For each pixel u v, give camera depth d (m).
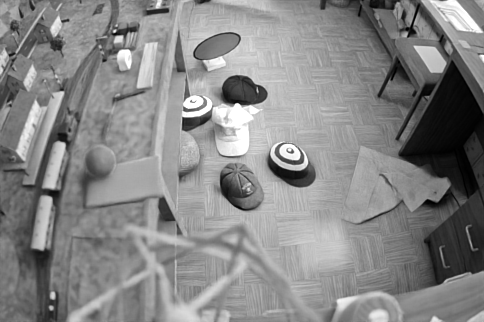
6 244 0.575
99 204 0.643
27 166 0.681
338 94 1.932
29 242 0.585
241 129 1.713
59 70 0.889
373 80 2.014
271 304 1.274
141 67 0.869
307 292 1.302
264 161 1.664
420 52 1.489
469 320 0.498
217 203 1.533
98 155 0.632
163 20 1.014
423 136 1.553
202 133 1.757
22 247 0.577
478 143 1.517
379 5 2.307
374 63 2.111
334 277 1.337
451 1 1.288
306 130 1.776
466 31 1.138
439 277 1.218
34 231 0.550
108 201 0.648
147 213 0.636
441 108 1.374
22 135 0.677
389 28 2.115
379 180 1.604
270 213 1.508
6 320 0.477
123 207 0.646
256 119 1.813
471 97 1.313
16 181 0.668
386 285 1.305
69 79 0.863
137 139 0.742
